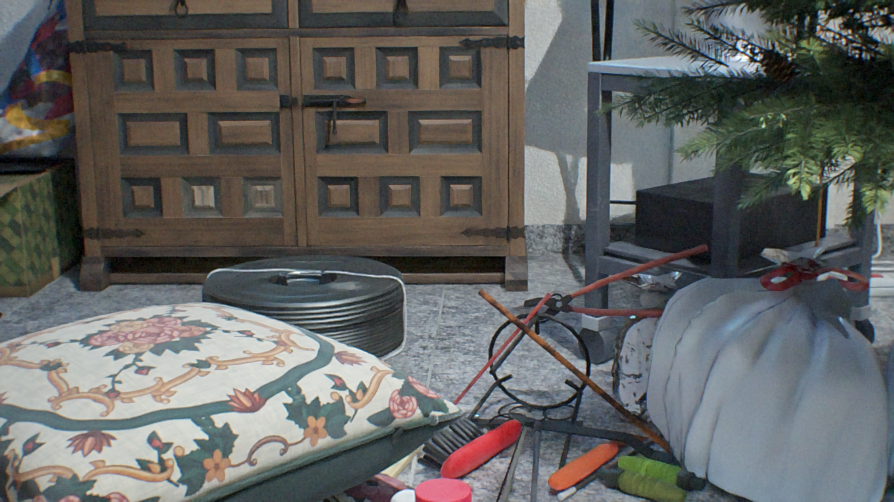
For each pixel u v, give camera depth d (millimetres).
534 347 2308
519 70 2623
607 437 1776
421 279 2769
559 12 2934
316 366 1265
